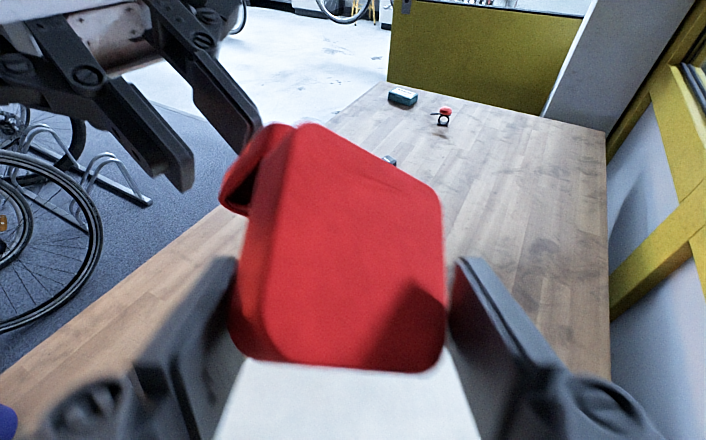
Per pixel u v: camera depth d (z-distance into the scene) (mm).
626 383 569
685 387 445
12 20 112
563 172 753
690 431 411
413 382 414
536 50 1340
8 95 117
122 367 420
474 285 80
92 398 53
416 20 1436
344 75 3259
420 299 94
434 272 102
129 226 1705
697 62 868
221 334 76
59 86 118
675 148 673
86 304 1376
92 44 143
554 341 458
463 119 929
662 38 913
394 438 370
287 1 4885
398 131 872
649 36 923
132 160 2132
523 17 1286
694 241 506
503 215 643
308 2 4689
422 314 93
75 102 123
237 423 377
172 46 161
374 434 373
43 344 439
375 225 91
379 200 95
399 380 415
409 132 869
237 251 563
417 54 1527
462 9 1346
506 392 62
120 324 462
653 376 512
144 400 58
